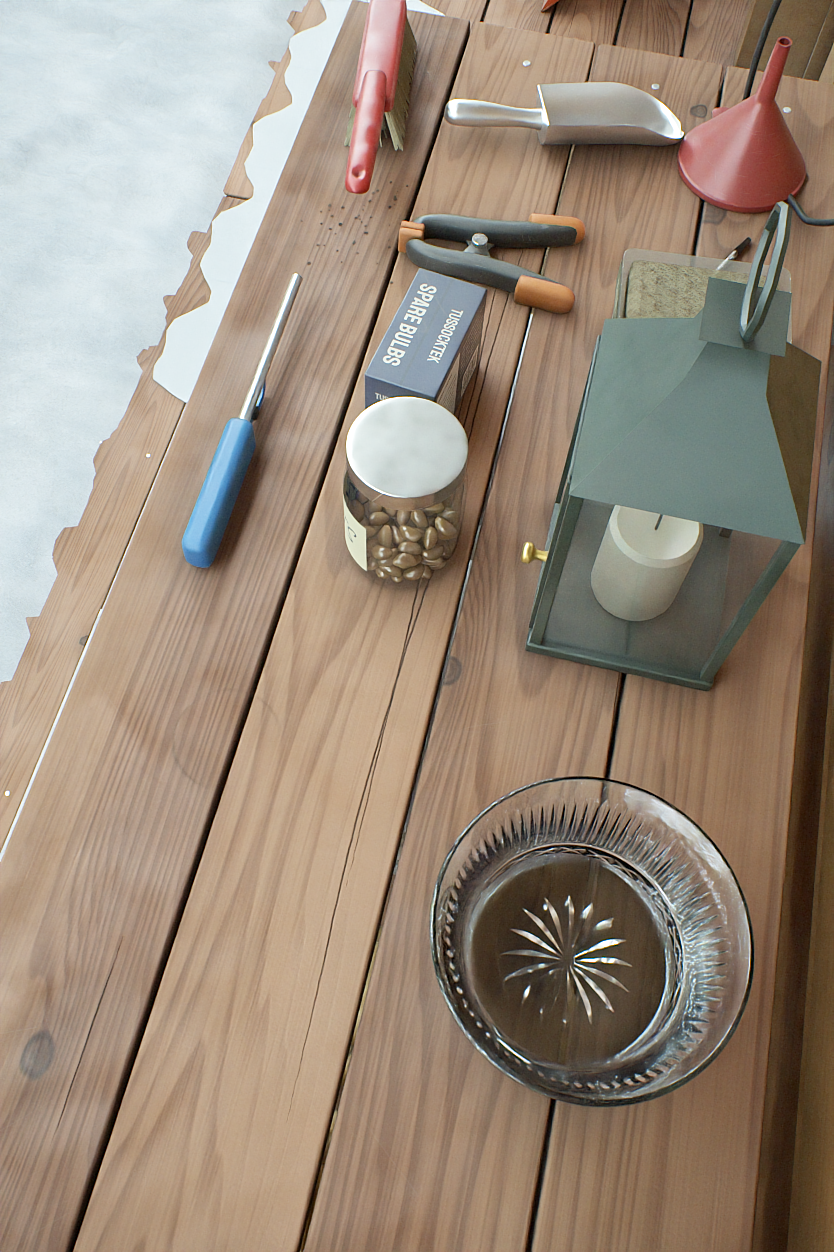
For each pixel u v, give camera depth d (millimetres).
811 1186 665
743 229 984
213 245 2100
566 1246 631
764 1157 758
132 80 2243
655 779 755
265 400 889
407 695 779
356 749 760
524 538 838
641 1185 645
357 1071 669
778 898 721
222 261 2083
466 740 765
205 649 791
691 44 2387
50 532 1805
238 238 2109
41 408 1897
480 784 751
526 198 995
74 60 2270
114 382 1940
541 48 1086
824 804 805
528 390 900
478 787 750
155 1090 662
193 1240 628
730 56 2373
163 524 836
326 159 1011
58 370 1941
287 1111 658
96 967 692
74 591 1766
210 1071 667
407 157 1015
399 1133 654
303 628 800
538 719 773
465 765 757
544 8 2414
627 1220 637
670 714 777
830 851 764
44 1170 642
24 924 703
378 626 802
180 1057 670
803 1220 666
